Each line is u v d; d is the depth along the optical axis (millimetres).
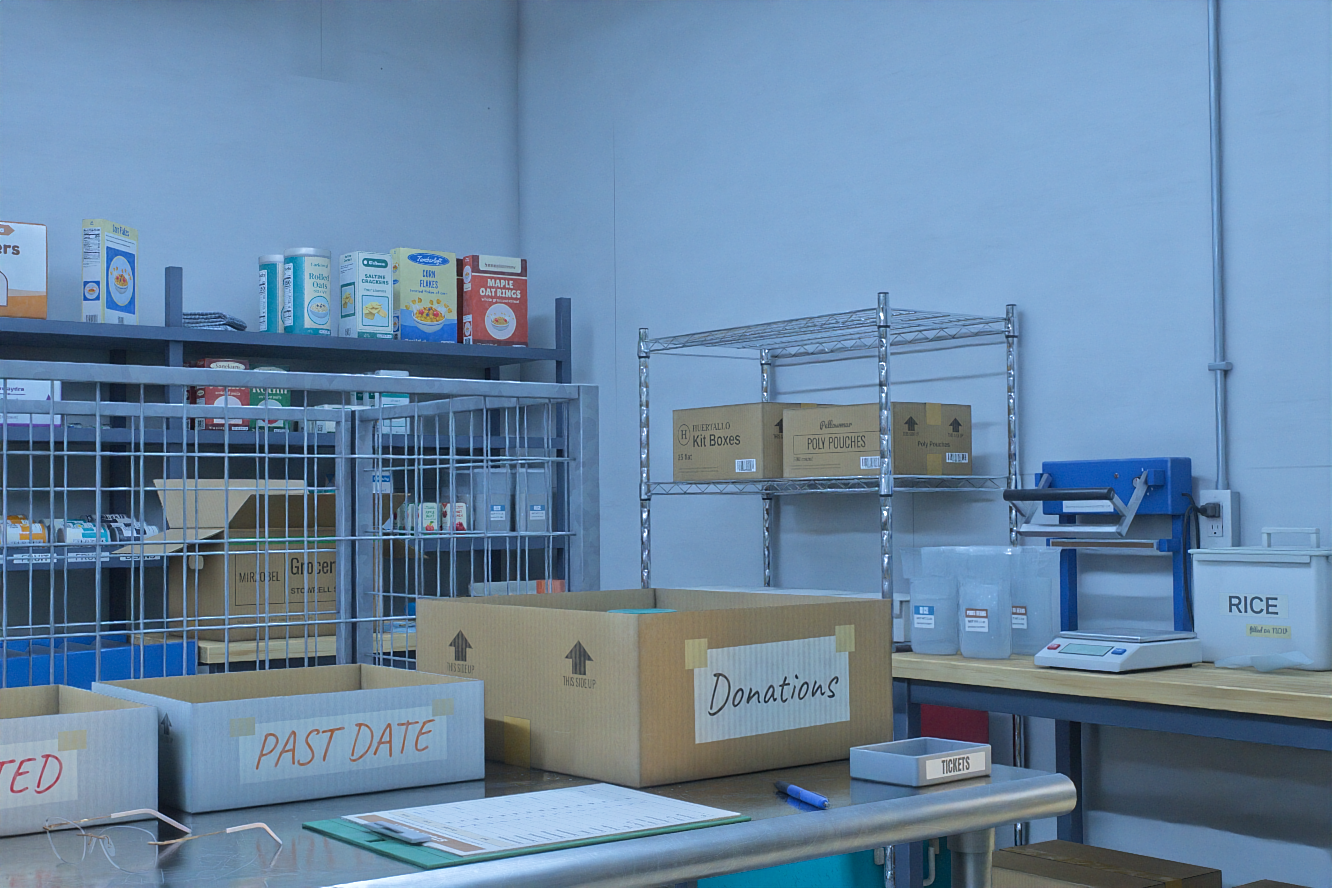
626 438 5060
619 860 1396
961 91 4017
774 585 4525
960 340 4010
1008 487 3830
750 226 4621
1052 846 3497
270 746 1611
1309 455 3290
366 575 2815
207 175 4910
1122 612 3634
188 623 4041
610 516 5120
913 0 4145
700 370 4785
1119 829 3633
